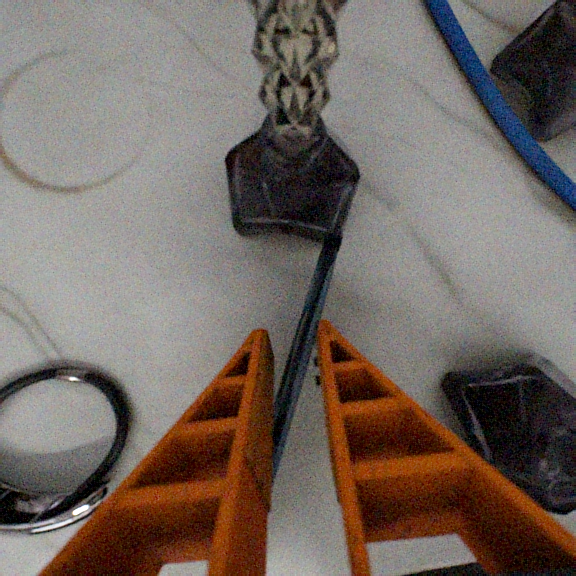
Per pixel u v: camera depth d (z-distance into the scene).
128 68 0.154
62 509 0.123
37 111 0.150
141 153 0.150
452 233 0.150
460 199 0.152
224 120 0.153
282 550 0.132
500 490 0.050
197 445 0.073
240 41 0.158
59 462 0.133
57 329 0.139
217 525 0.052
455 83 0.159
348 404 0.071
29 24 0.155
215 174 0.150
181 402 0.137
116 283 0.142
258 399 0.079
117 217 0.146
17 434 0.134
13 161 0.147
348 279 0.146
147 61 0.155
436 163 0.154
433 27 0.162
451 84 0.159
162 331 0.141
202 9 0.159
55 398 0.136
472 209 0.152
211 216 0.147
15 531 0.113
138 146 0.150
